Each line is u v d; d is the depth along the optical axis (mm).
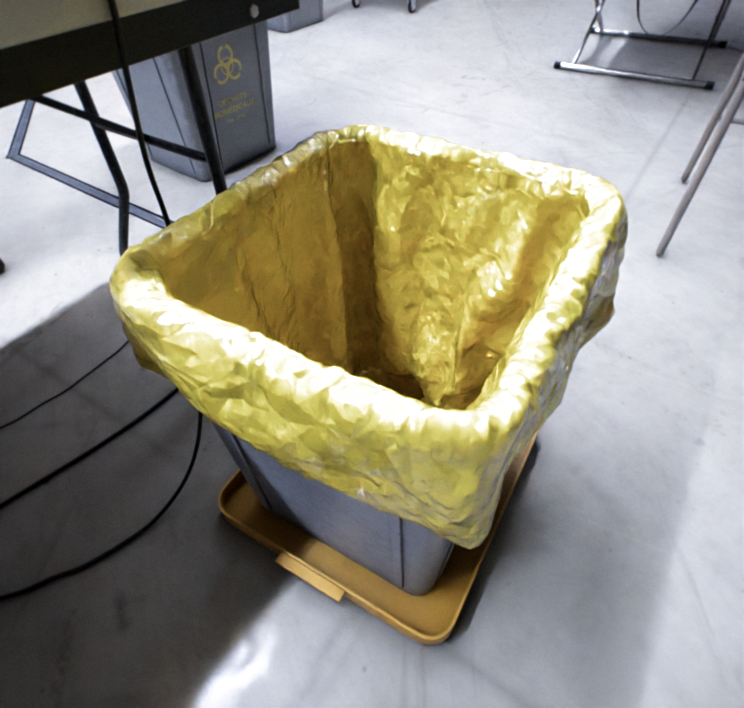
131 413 1032
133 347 576
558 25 3041
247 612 758
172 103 1535
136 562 816
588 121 2017
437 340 868
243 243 637
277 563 809
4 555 830
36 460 958
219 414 470
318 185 718
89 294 1312
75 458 949
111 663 715
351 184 788
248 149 1807
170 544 835
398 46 2817
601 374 1073
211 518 866
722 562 792
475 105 2168
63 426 1013
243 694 685
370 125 738
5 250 1468
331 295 798
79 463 951
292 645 725
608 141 1881
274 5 705
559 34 2903
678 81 2259
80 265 1405
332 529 726
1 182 1773
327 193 735
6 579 802
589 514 853
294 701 678
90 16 489
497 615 746
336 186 778
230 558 816
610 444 950
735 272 1308
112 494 903
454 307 829
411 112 2131
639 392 1036
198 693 687
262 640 731
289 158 677
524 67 2506
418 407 366
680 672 690
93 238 1502
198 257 570
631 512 854
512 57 2625
